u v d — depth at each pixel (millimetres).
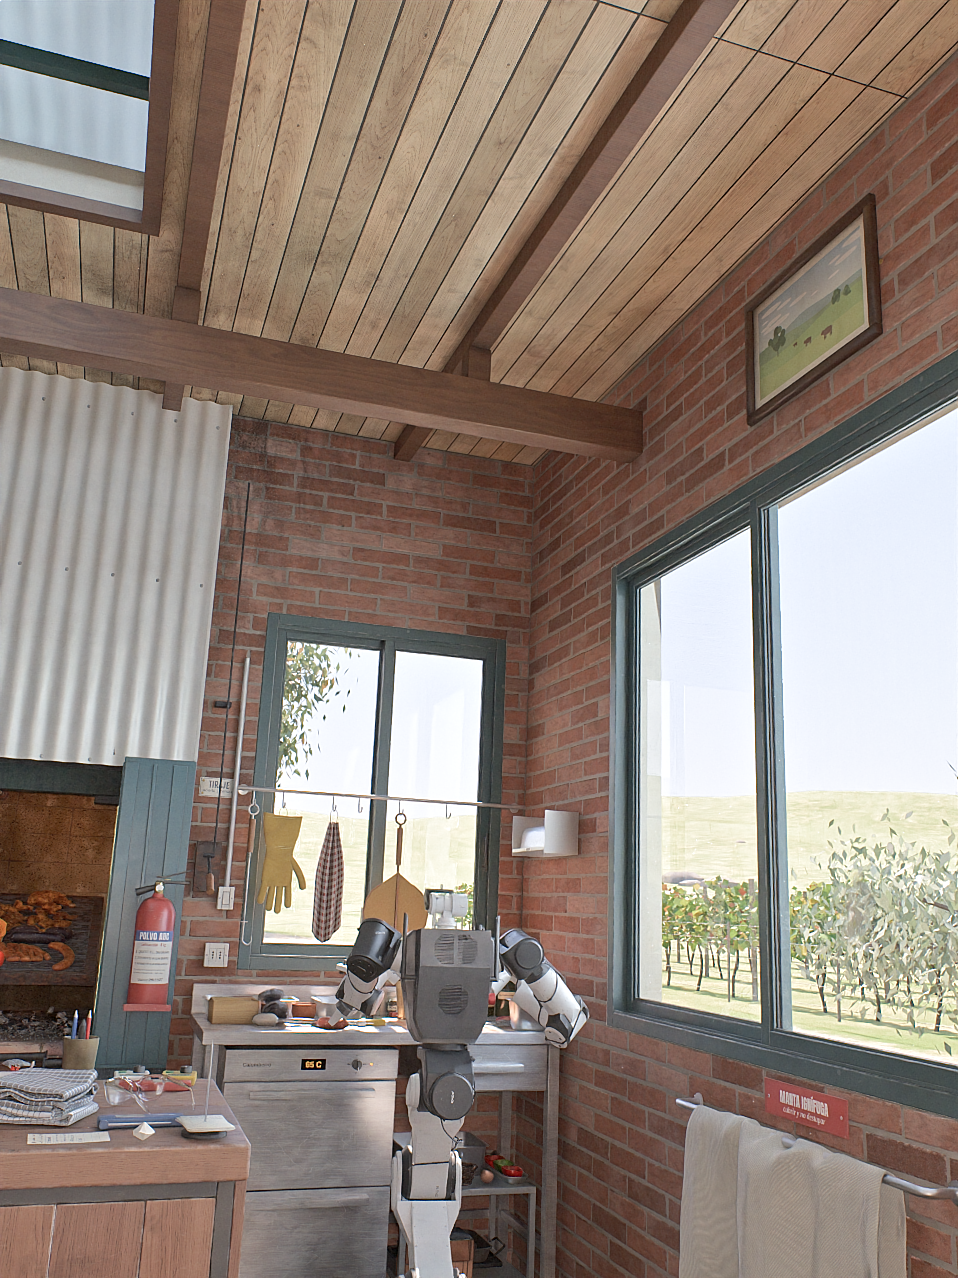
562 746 4128
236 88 2615
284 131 2755
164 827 3872
